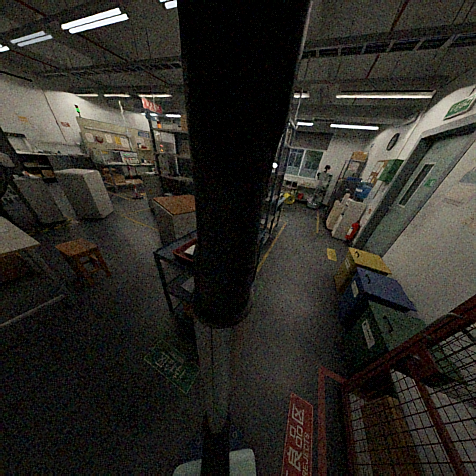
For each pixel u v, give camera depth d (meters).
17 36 2.065
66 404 0.884
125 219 3.006
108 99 5.363
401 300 1.245
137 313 1.403
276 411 0.970
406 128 2.577
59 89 4.382
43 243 2.075
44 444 0.764
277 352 1.270
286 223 3.992
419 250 1.473
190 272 0.848
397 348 0.738
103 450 0.770
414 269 1.455
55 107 4.416
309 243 3.137
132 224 2.866
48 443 0.767
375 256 1.866
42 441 0.770
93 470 0.721
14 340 1.112
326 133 5.194
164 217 1.934
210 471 0.356
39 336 1.153
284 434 0.892
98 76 4.822
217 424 0.314
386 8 1.661
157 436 0.828
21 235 1.080
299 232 3.579
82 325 1.256
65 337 1.168
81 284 1.593
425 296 1.259
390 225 2.341
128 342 1.194
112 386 0.972
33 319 1.248
